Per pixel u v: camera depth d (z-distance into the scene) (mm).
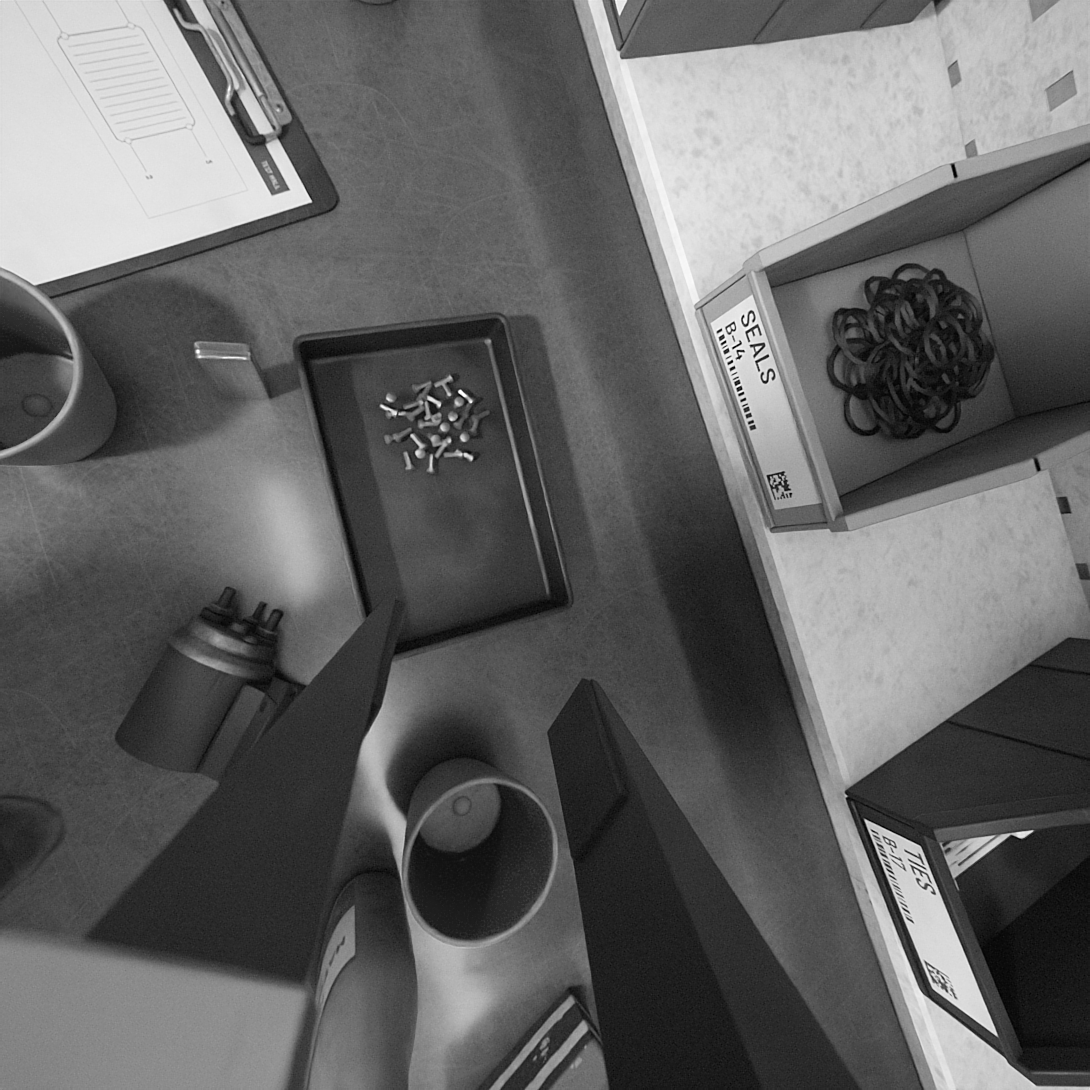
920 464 272
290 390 445
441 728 473
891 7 274
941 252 290
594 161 533
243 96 438
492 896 418
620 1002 74
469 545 481
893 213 202
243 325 436
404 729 464
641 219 548
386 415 460
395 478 464
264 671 386
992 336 299
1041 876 297
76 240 403
